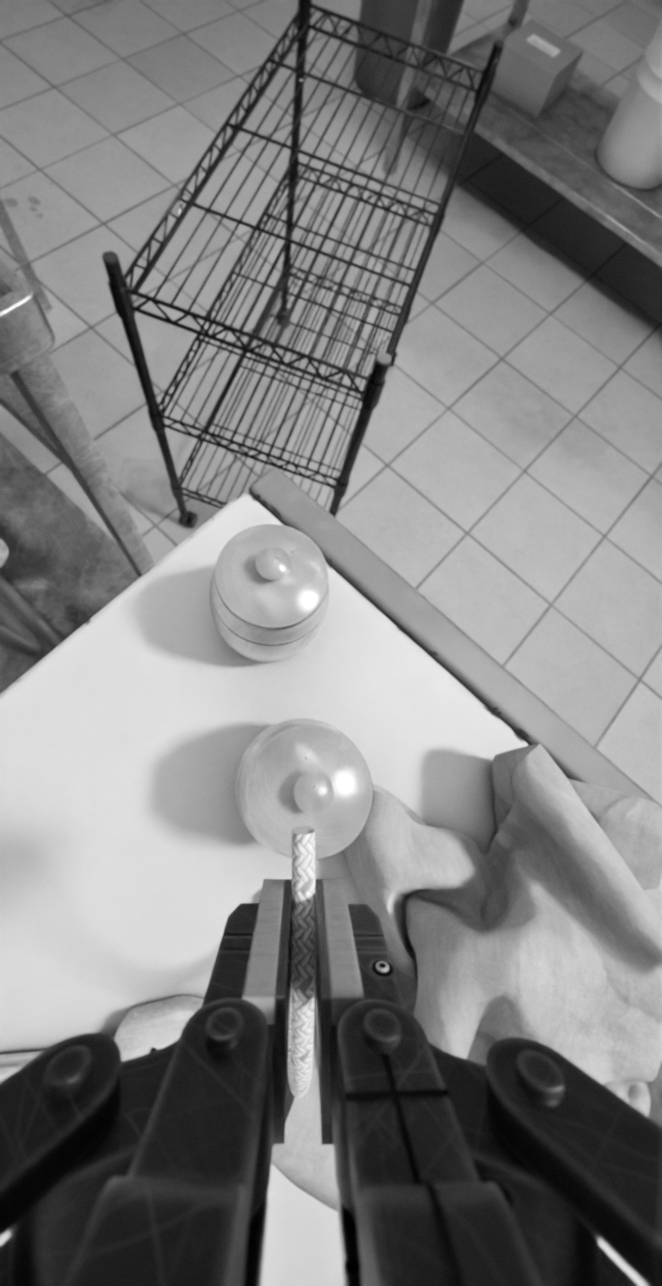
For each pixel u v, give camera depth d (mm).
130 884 223
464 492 1207
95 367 1179
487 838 249
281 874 232
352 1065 53
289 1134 170
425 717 264
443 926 180
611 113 1398
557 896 194
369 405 552
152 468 1117
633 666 1122
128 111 1465
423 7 1188
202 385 1204
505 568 1158
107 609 260
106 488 491
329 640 270
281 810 170
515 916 176
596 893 179
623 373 1402
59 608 820
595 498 1253
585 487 1260
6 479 877
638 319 1478
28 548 844
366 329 1327
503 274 1461
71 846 224
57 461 1092
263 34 1668
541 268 1491
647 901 170
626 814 225
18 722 237
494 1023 171
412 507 1175
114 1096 51
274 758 176
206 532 280
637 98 1176
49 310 1212
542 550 1186
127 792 234
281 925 81
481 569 1149
